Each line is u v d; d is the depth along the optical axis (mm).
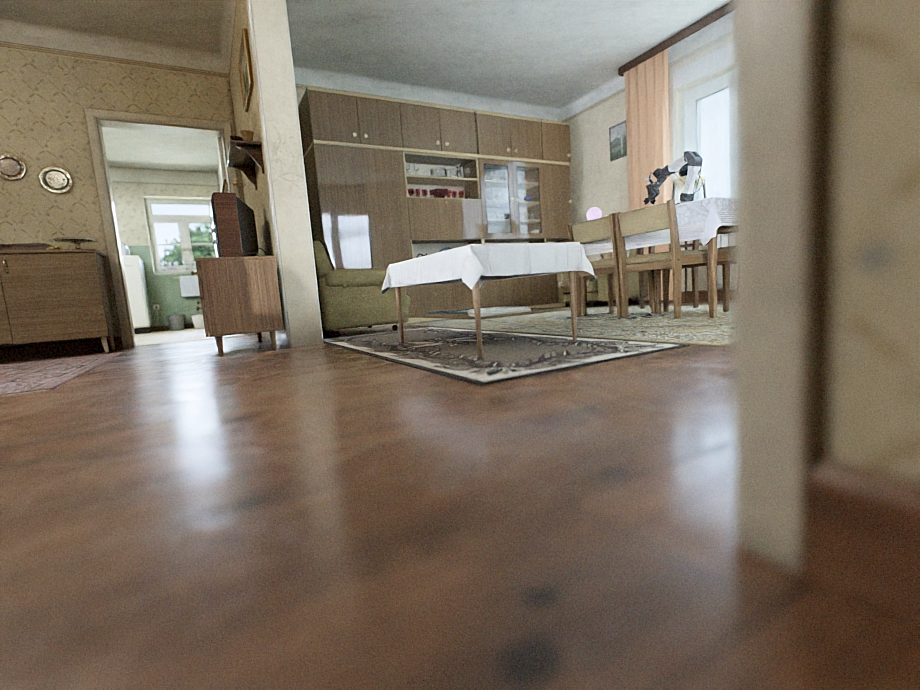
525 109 6255
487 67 5110
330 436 987
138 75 4197
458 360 1908
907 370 362
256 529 598
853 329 389
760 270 433
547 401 1147
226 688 351
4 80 3774
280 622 419
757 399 450
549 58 5012
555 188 5843
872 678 318
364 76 5106
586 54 4985
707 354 1644
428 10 4006
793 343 415
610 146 5837
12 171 3825
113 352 3866
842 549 403
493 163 5378
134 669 376
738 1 425
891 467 378
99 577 514
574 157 6418
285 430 1061
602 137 5948
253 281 2841
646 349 1825
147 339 5557
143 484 788
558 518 569
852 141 375
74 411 1469
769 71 406
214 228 3166
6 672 384
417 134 4902
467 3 3949
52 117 3932
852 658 336
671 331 2360
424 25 4224
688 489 620
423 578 468
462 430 959
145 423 1233
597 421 952
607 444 813
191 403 1457
